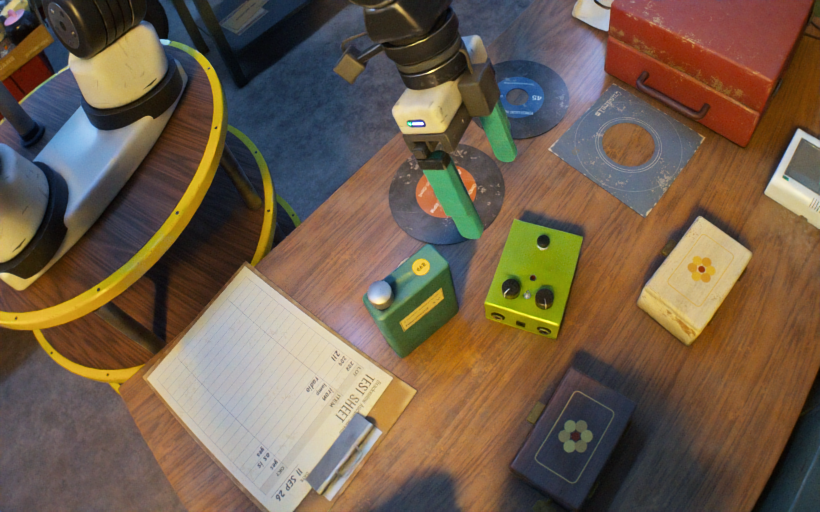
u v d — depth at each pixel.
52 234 0.606
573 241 0.610
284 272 0.722
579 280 0.622
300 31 2.423
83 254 0.637
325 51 2.280
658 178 0.693
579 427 0.449
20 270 0.582
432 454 0.513
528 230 0.636
